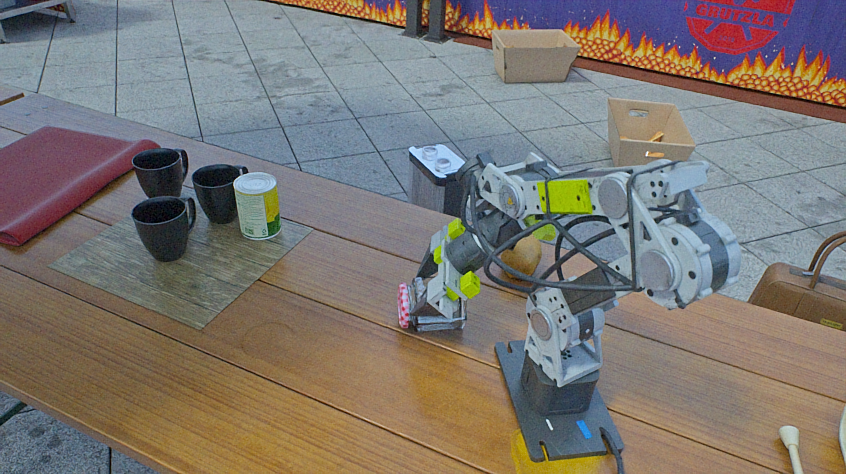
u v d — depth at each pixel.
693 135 3.450
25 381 0.878
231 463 0.789
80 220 1.197
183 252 1.113
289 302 1.039
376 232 1.214
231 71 3.866
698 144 3.371
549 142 3.291
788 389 0.938
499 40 3.844
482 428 0.852
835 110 3.831
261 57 4.086
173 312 1.004
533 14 4.325
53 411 0.848
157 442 0.809
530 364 0.860
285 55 4.138
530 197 0.771
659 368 0.959
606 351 0.983
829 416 0.900
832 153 3.355
